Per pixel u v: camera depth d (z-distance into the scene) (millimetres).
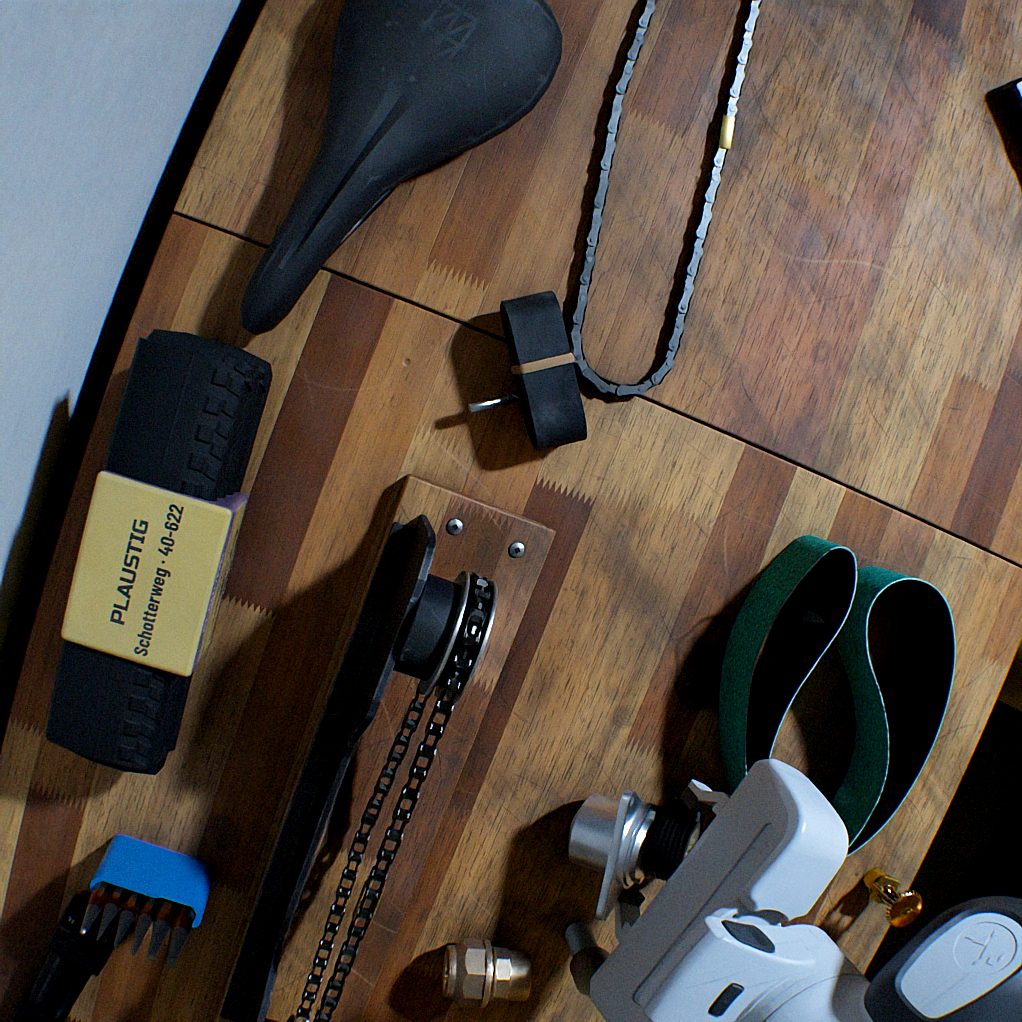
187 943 647
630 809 614
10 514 555
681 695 678
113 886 572
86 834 626
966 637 711
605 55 613
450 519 619
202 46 565
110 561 523
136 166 546
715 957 468
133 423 521
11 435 509
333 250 576
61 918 594
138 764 547
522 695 660
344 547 629
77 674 533
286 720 638
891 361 671
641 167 626
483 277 620
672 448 654
